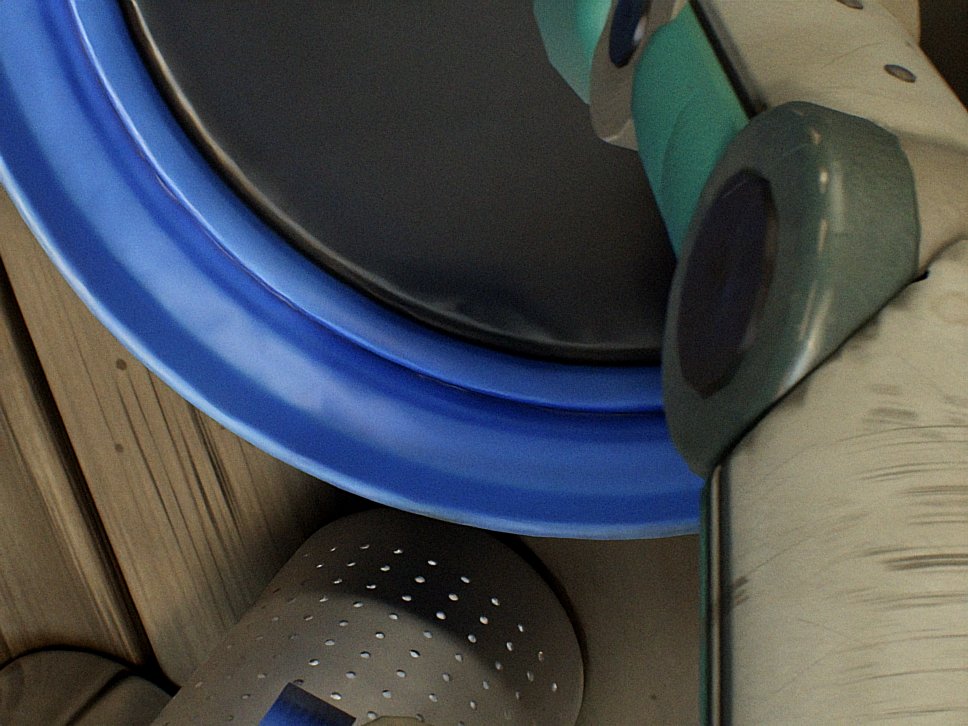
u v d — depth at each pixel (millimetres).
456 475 274
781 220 96
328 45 272
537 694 288
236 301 286
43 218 271
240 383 280
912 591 82
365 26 268
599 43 144
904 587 82
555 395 275
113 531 339
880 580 83
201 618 340
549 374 278
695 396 103
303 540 322
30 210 269
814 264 91
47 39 277
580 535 257
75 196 279
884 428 87
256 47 278
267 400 279
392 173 279
